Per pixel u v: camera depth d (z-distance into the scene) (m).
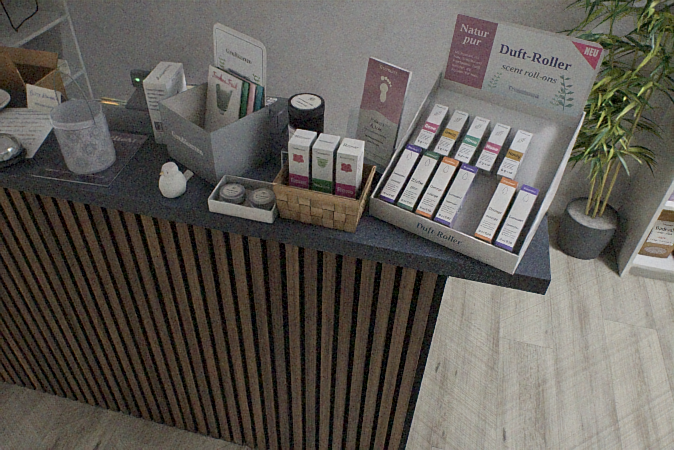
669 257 2.344
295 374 1.393
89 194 1.095
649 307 2.243
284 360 1.364
